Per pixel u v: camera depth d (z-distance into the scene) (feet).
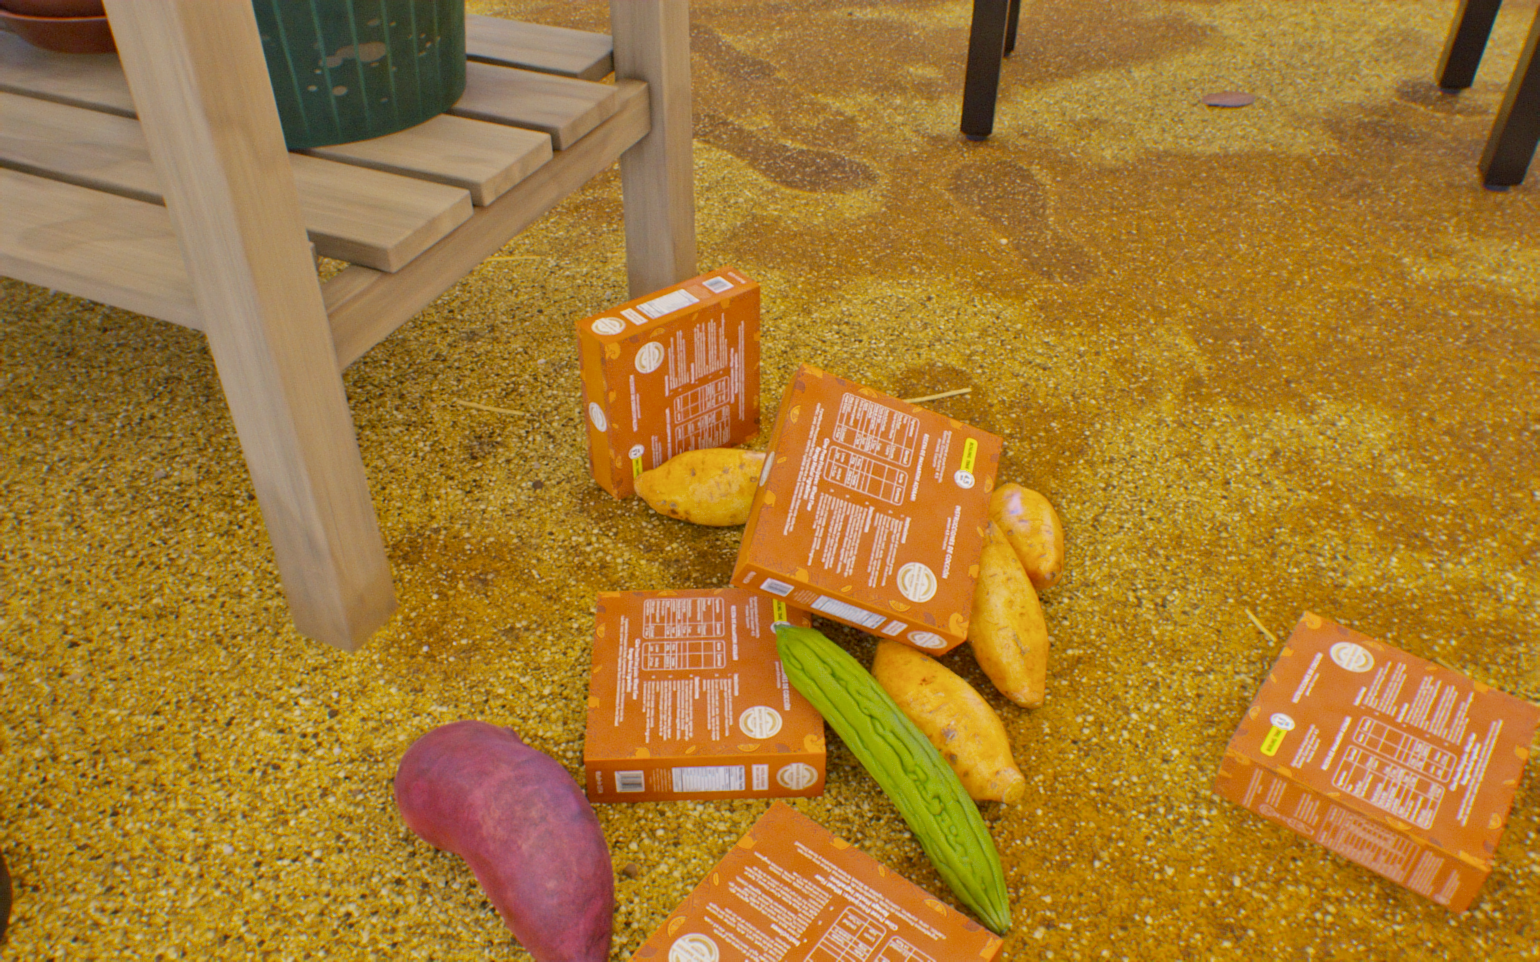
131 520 2.890
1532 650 2.533
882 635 2.334
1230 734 2.368
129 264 2.295
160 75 1.843
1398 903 2.082
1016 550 2.568
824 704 2.204
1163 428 3.143
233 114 1.899
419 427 3.171
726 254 3.881
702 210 4.121
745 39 5.414
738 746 2.201
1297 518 2.864
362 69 2.624
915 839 2.189
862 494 2.309
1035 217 4.063
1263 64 5.131
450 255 2.571
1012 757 2.329
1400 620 2.603
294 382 2.176
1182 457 3.048
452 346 3.472
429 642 2.575
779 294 3.684
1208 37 5.389
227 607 2.660
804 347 3.454
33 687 2.485
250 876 2.140
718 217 4.081
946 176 4.312
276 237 2.048
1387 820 2.067
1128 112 4.745
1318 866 2.140
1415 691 2.289
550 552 2.791
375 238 2.369
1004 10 4.219
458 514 2.898
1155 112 4.743
